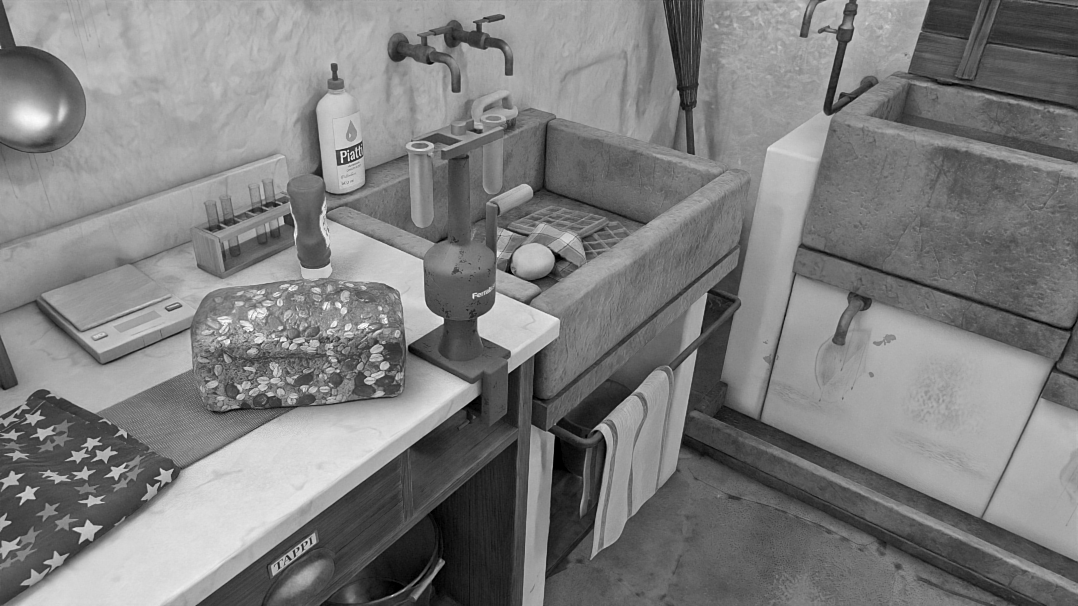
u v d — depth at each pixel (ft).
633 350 4.801
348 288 3.142
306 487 2.760
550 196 6.392
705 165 5.521
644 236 4.531
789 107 7.979
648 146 5.780
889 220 5.929
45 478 2.642
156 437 2.931
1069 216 5.214
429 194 2.860
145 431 2.956
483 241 5.636
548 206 6.227
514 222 5.752
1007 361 5.924
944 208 5.661
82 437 2.870
